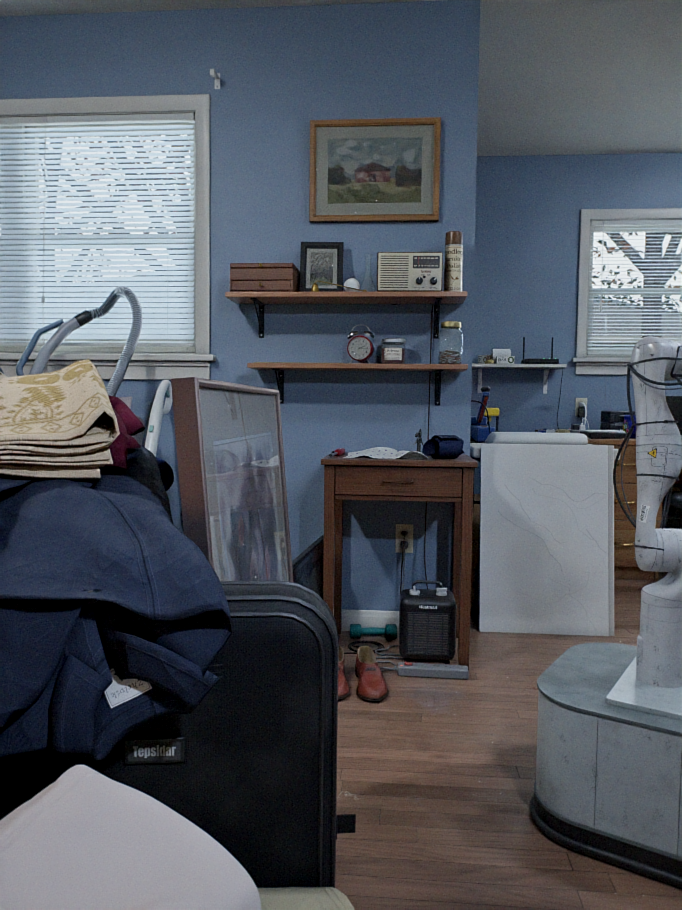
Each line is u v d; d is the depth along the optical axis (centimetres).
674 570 150.2
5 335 292.2
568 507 286.3
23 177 287.4
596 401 434.2
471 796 163.5
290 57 273.8
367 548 282.9
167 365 283.0
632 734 136.0
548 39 295.0
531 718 205.4
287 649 84.3
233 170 278.3
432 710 210.0
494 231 433.2
